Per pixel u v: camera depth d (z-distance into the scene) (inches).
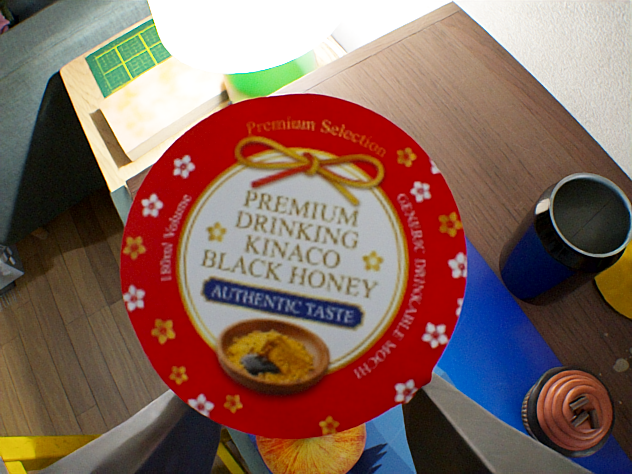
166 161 3.92
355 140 3.88
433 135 17.35
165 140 29.25
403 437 13.83
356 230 3.78
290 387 3.63
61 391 46.10
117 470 2.77
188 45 19.42
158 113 28.71
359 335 3.66
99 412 45.07
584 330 14.47
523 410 13.39
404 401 3.58
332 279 3.73
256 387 3.64
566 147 16.73
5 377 47.09
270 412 3.60
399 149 3.85
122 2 33.00
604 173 16.25
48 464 17.18
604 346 14.23
